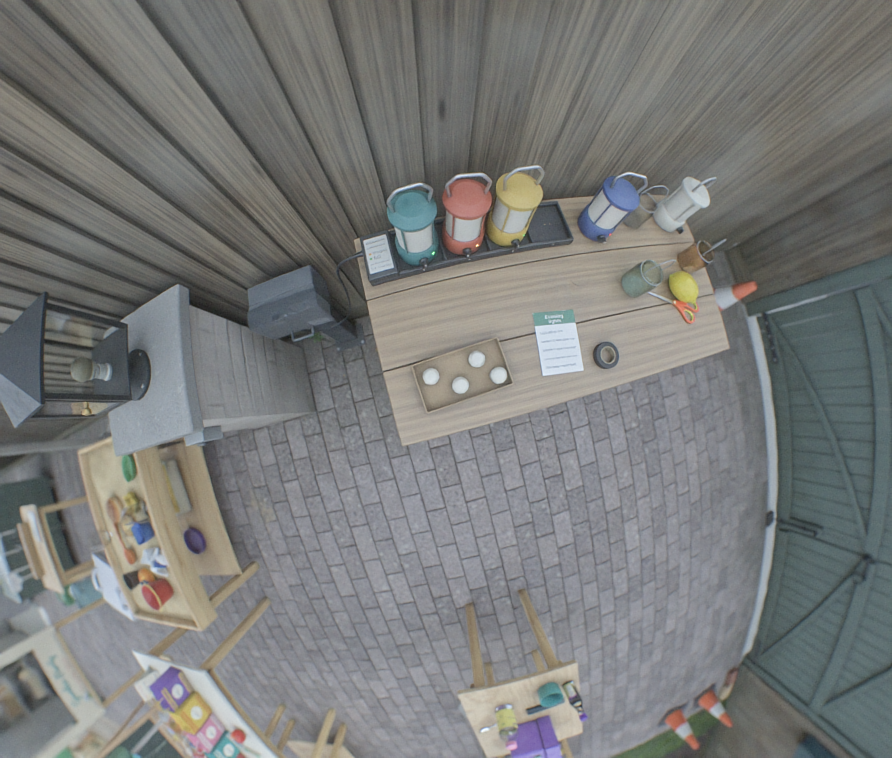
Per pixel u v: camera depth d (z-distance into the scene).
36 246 0.220
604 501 1.419
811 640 0.720
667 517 1.414
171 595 0.835
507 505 1.418
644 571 1.400
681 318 0.683
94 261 0.376
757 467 1.418
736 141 0.443
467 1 0.196
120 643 1.349
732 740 0.988
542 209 0.678
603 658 1.377
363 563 1.409
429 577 1.405
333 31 0.209
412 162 0.534
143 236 0.410
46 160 0.130
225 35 0.153
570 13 0.208
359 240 0.690
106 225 0.321
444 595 1.405
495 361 0.676
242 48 0.182
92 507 0.823
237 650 1.376
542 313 0.681
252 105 0.284
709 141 0.474
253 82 0.244
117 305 0.557
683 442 1.428
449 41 0.266
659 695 1.347
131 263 0.456
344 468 1.426
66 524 1.396
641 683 1.359
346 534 1.413
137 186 0.296
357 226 0.723
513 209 0.521
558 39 0.263
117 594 1.004
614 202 0.528
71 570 0.974
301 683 1.370
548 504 1.420
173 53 0.135
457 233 0.589
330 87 0.305
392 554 1.409
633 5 0.168
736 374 1.440
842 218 0.530
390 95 0.354
